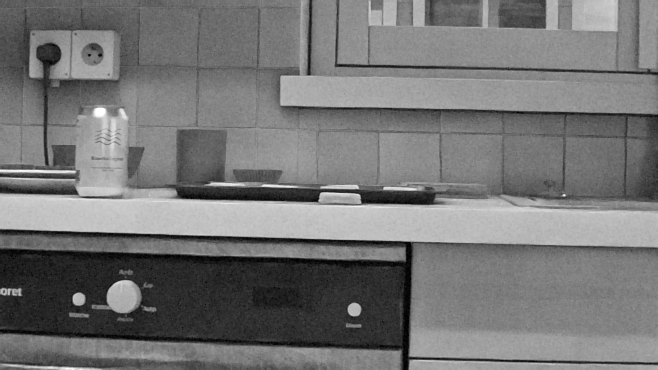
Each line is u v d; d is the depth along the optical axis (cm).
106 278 153.1
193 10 211.0
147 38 211.7
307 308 150.9
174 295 152.4
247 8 210.2
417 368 151.6
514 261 150.3
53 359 154.3
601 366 149.6
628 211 149.9
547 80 218.4
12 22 213.7
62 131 213.3
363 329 150.5
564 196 195.9
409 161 208.2
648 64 216.0
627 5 216.9
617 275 149.3
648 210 152.8
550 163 206.2
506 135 206.8
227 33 210.5
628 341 149.3
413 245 151.3
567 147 206.0
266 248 151.9
